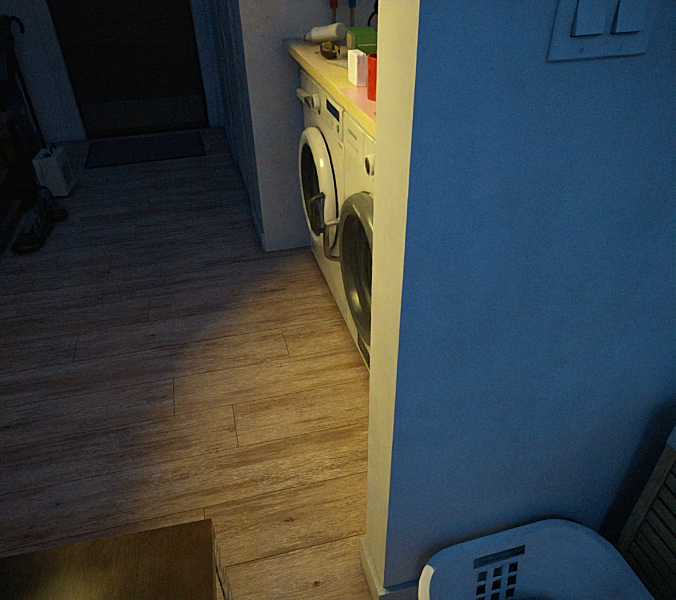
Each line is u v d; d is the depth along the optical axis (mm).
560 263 735
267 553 1312
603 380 910
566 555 1085
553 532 1068
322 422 1653
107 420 1681
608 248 740
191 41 3771
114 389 1794
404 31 550
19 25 3319
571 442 995
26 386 1816
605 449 1037
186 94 3958
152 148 3741
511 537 1047
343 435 1609
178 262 2467
